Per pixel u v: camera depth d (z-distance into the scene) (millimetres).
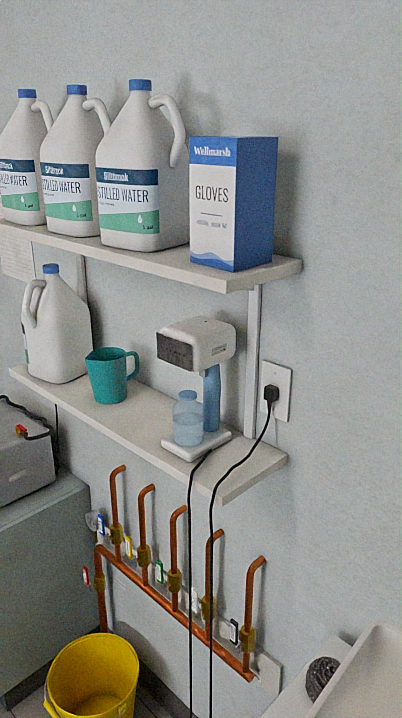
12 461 1638
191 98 1024
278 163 928
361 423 956
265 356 1073
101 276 1400
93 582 1928
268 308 1033
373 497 982
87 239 1107
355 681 876
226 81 957
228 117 975
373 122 794
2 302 1868
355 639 1115
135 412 1258
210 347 995
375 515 990
